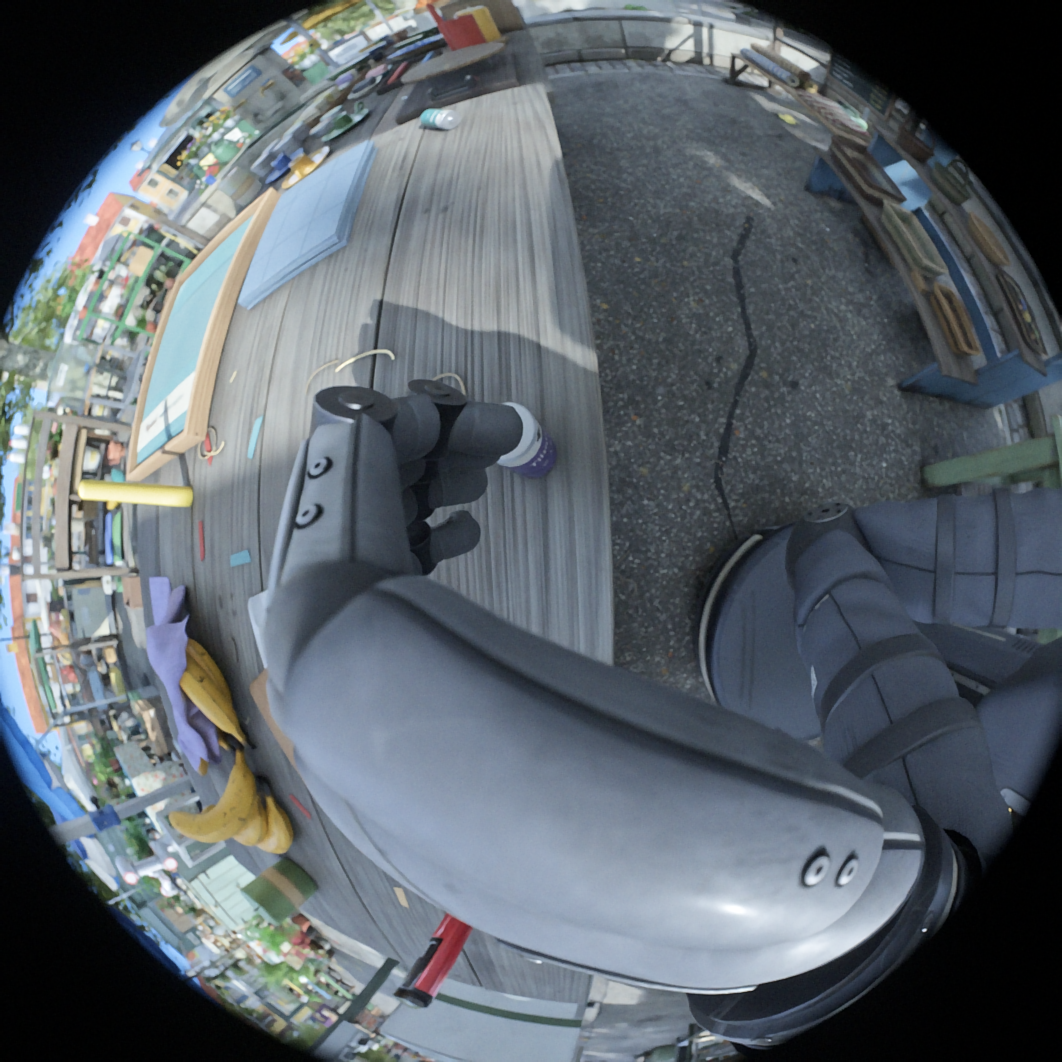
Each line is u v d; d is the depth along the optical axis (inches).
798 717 23.40
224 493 10.29
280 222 9.56
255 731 10.14
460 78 9.32
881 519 6.74
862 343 29.30
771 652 24.40
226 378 10.63
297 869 10.08
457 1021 13.10
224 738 10.47
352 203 8.95
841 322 30.00
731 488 34.70
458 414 2.62
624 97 35.27
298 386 9.26
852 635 4.76
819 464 31.95
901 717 2.60
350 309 8.83
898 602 4.72
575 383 7.23
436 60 8.20
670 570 36.29
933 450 26.58
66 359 58.94
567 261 7.25
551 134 7.32
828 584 6.41
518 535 7.51
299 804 9.65
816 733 22.78
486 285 7.74
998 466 13.06
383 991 57.32
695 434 35.61
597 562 7.12
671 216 35.23
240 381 10.27
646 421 36.88
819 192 27.52
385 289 8.54
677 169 34.36
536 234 7.44
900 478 28.62
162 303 67.83
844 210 26.93
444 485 4.10
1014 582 2.44
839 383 30.77
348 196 8.58
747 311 33.54
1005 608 2.70
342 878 9.51
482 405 2.77
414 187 8.52
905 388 26.87
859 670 3.93
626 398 37.38
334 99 13.49
